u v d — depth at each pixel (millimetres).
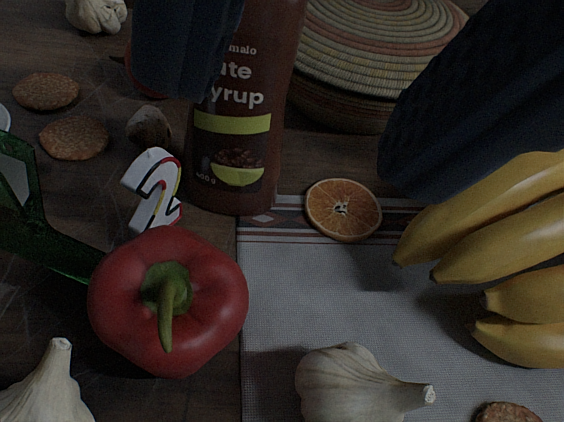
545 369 319
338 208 392
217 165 335
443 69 67
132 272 250
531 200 322
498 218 318
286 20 263
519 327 303
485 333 307
